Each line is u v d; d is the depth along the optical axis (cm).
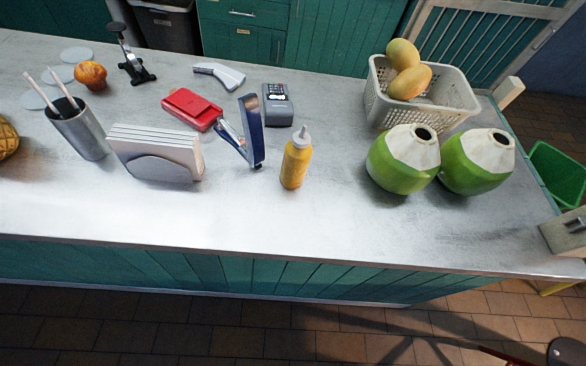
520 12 163.8
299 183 62.1
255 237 56.0
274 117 71.5
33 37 82.3
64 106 55.0
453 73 81.7
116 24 70.2
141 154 53.8
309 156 54.2
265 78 86.0
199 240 54.1
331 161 70.3
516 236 64.7
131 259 80.7
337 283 97.3
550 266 61.4
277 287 107.8
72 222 52.8
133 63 74.2
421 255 58.7
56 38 83.5
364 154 73.2
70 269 95.3
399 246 59.2
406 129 57.3
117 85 75.5
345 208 62.8
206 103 71.4
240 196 60.9
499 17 166.7
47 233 51.0
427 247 59.9
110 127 67.0
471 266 58.8
